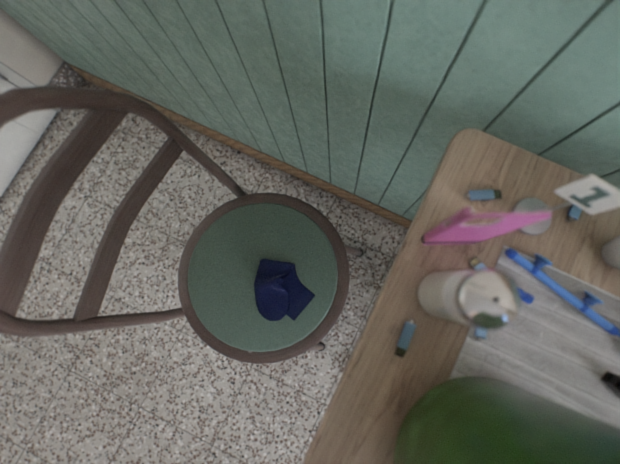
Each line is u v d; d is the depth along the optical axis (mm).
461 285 260
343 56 451
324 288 651
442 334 374
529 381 366
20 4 813
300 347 641
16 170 1161
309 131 745
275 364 1076
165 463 1030
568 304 379
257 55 546
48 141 1192
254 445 1038
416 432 302
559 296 380
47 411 1052
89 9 666
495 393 285
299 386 1066
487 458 199
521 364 369
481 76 376
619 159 400
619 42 276
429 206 397
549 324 375
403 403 363
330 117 636
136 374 1070
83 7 670
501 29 312
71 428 1045
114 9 619
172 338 1088
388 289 382
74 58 1041
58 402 1056
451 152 408
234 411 1054
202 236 668
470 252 389
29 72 1063
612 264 373
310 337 645
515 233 392
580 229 393
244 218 672
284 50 499
